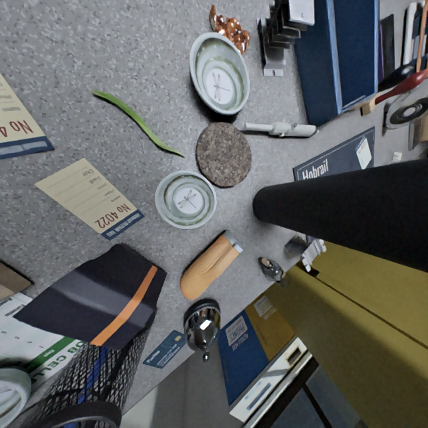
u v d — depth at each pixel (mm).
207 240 186
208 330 167
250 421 708
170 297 181
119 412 87
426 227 52
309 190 109
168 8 122
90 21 105
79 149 117
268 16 159
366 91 204
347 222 79
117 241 142
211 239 189
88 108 114
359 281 319
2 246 110
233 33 143
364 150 298
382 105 297
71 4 99
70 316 79
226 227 195
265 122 186
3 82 94
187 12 128
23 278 117
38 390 141
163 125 138
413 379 192
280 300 664
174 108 139
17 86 97
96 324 86
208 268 143
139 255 154
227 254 141
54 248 123
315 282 350
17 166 105
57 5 97
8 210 107
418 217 54
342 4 181
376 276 314
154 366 192
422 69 309
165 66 129
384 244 67
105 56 112
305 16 127
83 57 107
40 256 120
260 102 177
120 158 129
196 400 890
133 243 149
